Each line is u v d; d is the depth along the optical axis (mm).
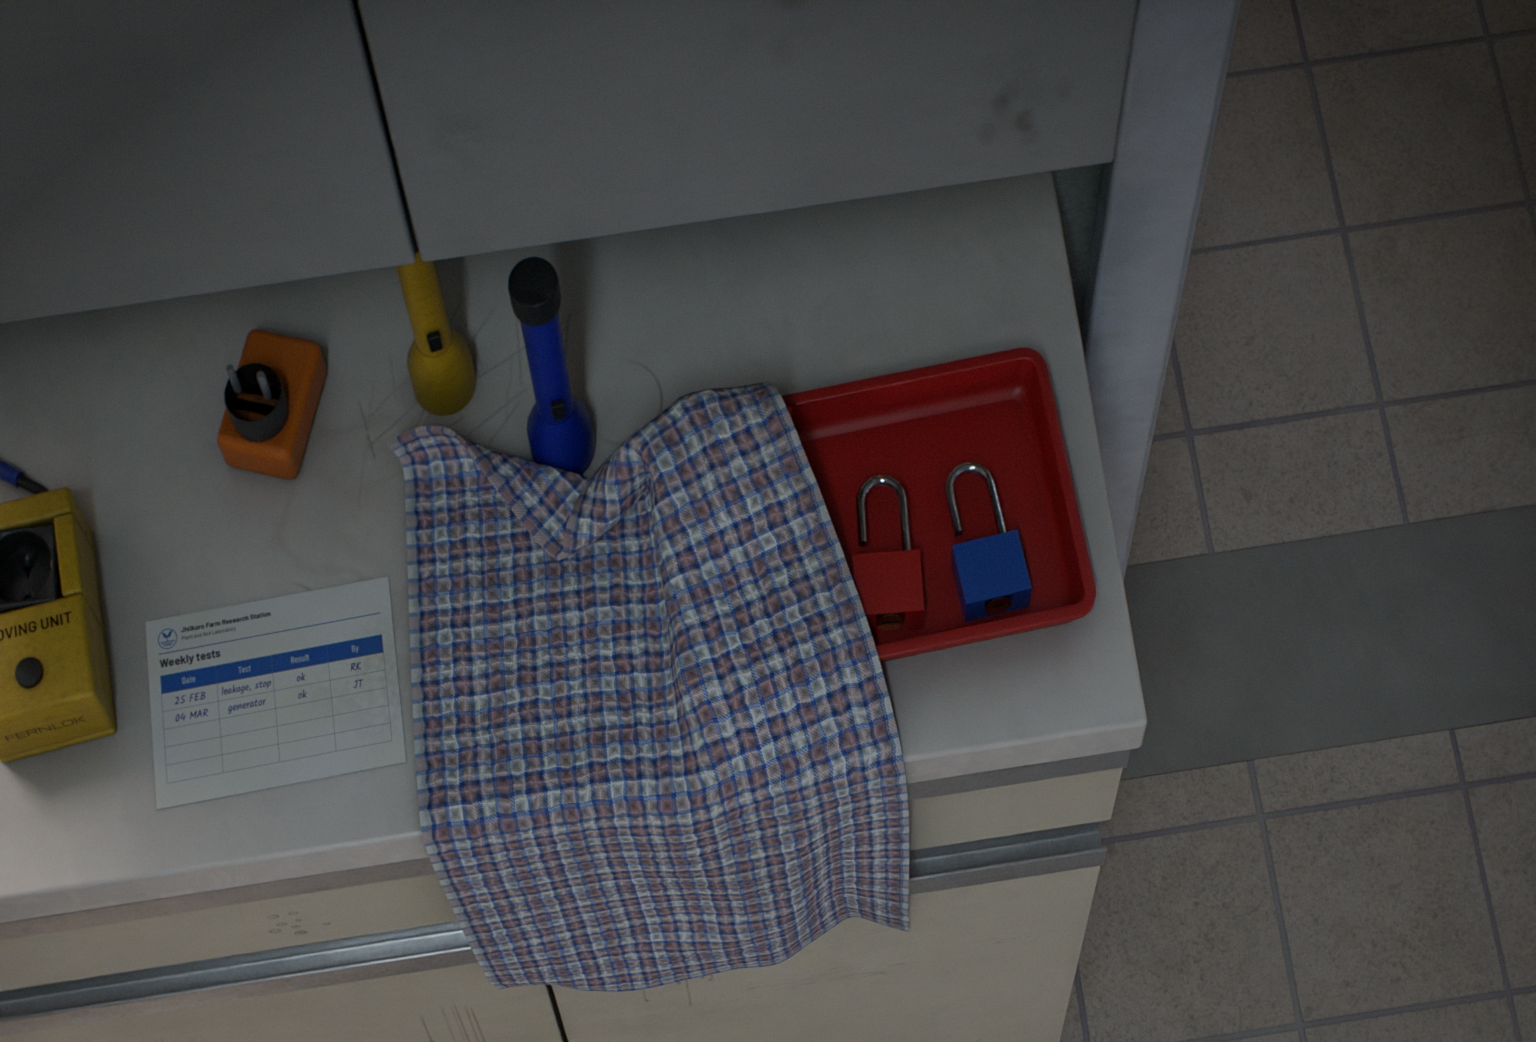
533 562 1340
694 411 1292
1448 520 2310
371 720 1313
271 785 1302
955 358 1382
